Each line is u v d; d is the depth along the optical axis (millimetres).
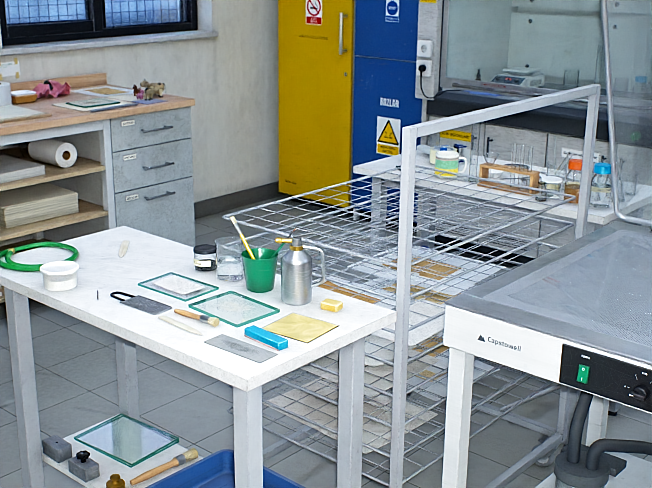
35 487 2627
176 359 1954
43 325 4270
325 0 5656
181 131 4772
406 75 5392
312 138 5974
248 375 1839
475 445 3294
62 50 4948
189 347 1962
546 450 3028
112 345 4069
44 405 3542
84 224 4767
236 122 6036
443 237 5395
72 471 2531
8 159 4390
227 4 5772
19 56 4794
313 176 6042
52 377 3768
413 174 2143
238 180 6158
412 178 2143
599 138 4516
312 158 6013
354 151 5773
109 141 4451
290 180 6185
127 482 2499
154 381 3743
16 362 2511
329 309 2158
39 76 4904
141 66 5381
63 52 4981
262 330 2004
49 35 5039
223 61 5844
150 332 2034
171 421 3434
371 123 5637
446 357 2768
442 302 2948
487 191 3211
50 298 2228
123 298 2224
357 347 2163
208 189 5973
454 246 2393
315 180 6038
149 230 4749
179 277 2366
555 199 2839
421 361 2538
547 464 3143
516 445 3297
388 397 2883
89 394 3631
